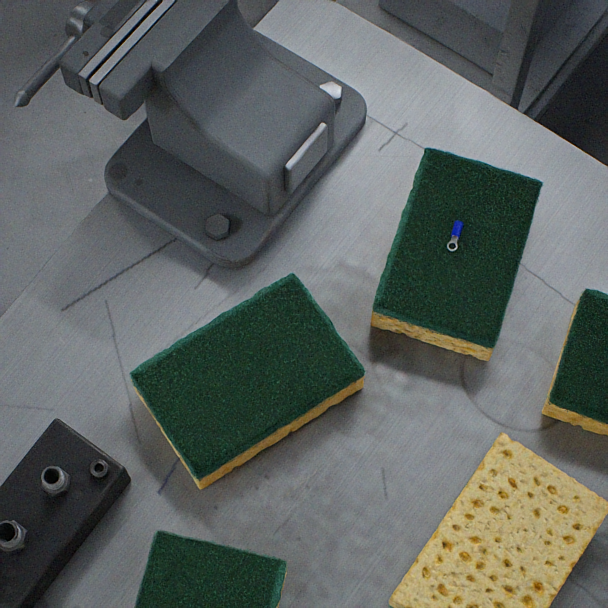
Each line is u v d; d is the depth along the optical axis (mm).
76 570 775
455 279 789
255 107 777
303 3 885
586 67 1872
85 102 1870
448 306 784
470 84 864
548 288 820
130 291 825
